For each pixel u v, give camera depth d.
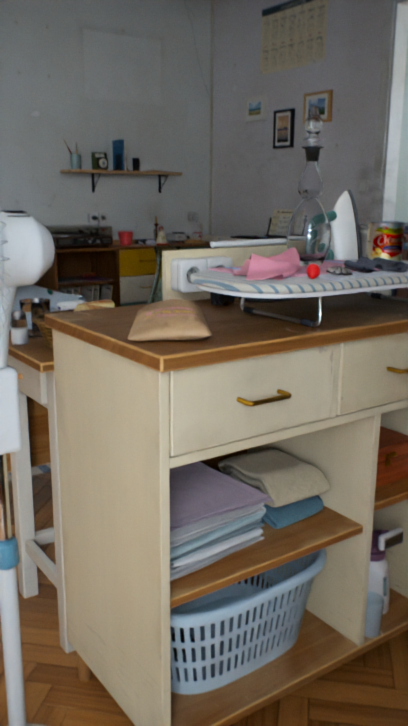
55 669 1.595
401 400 1.407
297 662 1.451
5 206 4.538
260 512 1.342
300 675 1.412
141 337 1.100
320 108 4.351
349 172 4.252
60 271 4.828
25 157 4.548
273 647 1.447
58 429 1.420
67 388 1.350
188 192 5.333
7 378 1.054
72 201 4.800
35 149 4.576
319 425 1.276
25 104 4.477
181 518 1.271
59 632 1.668
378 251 1.527
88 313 1.375
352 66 4.120
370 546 1.454
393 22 3.832
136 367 1.102
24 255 1.005
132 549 1.206
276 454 1.554
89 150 4.796
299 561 1.576
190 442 1.103
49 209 4.716
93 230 4.937
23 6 4.345
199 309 1.227
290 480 1.423
